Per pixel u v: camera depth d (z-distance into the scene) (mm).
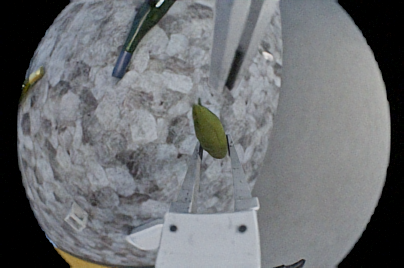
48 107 125
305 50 536
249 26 57
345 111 346
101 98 212
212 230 66
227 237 60
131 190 293
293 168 627
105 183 253
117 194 274
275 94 475
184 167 354
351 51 200
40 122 111
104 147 239
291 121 680
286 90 716
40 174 111
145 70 246
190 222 73
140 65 237
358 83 229
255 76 398
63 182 176
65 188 180
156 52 244
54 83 122
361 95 225
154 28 220
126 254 320
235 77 85
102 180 247
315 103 528
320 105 498
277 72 456
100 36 160
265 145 516
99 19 134
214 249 54
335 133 408
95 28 141
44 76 88
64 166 179
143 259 373
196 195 125
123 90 234
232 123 396
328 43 350
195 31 267
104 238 261
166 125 303
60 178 169
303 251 342
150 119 281
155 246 312
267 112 471
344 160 336
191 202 106
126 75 228
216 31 60
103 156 241
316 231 346
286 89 715
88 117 205
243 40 66
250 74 385
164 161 322
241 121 412
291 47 635
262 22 51
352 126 304
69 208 172
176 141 325
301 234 426
